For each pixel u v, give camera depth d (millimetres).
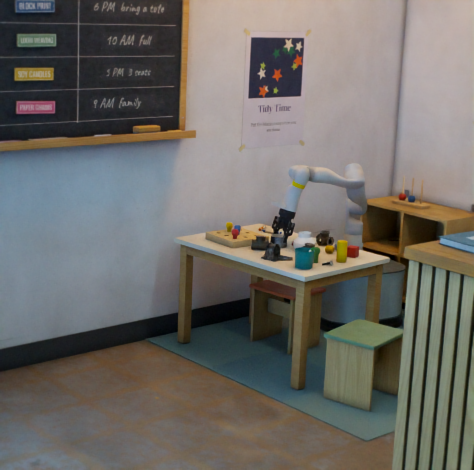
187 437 3951
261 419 4149
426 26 5691
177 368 4661
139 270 4918
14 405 4173
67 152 4533
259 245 4705
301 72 5353
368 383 4245
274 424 4107
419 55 5750
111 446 3844
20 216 4442
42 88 4372
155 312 5032
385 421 4175
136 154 4776
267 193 5365
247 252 4670
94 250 4727
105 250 4767
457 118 5606
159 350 4880
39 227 4514
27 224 4472
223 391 4419
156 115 4785
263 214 5376
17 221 4438
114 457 3756
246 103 5150
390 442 3991
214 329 5204
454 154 5648
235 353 4875
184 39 4793
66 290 4670
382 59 5737
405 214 5577
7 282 4464
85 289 4737
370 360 4222
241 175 5223
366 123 5754
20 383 4403
